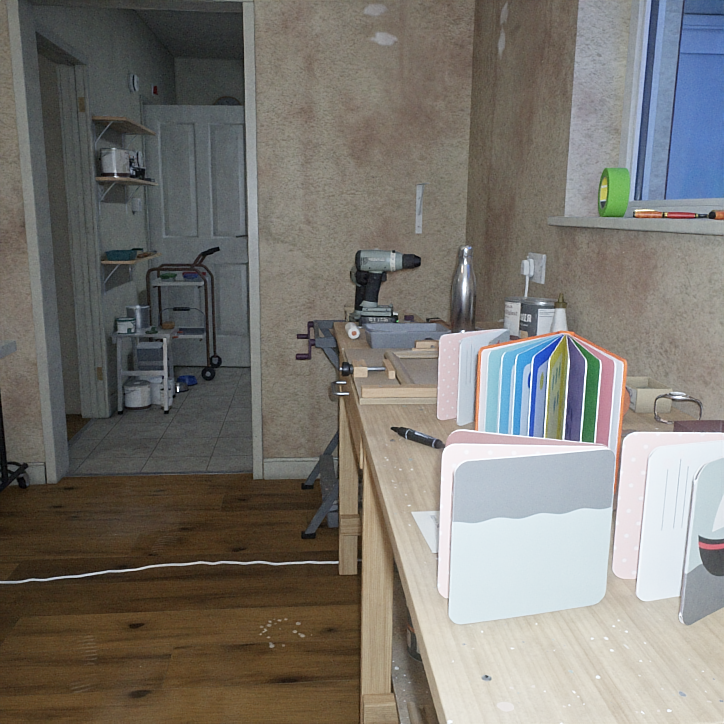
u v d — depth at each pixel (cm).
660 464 64.7
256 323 317.8
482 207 289.3
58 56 361.8
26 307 309.8
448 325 221.1
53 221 411.5
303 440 332.6
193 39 596.9
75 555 258.3
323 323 303.0
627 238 160.8
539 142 219.7
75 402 433.7
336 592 235.2
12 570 247.3
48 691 185.8
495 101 269.0
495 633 62.0
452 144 311.1
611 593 68.8
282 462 331.9
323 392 328.7
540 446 64.1
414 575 71.7
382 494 92.5
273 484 327.1
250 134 301.5
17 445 321.7
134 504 303.3
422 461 104.5
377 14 297.8
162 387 455.9
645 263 152.4
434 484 95.7
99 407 426.2
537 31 221.0
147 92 550.6
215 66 671.3
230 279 555.2
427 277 322.0
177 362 569.0
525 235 233.9
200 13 517.6
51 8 340.0
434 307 325.0
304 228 313.0
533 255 223.1
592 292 180.3
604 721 51.5
